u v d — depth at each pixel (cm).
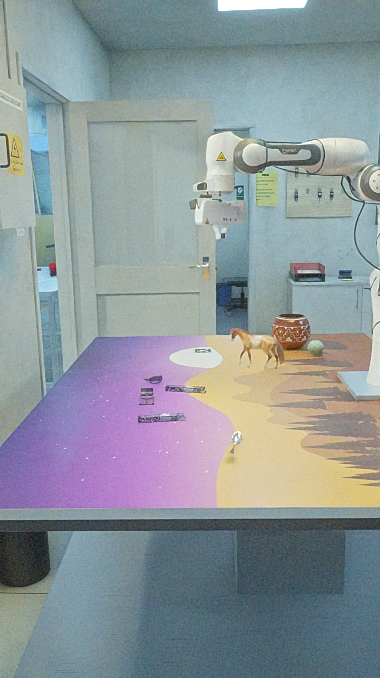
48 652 157.6
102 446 153.1
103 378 216.1
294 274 488.0
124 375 219.5
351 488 127.3
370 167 176.4
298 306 490.9
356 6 398.4
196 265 380.7
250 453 146.8
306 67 489.8
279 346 219.3
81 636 163.3
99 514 121.4
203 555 200.5
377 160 502.2
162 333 397.0
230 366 229.0
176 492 127.2
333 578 177.9
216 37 463.0
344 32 456.8
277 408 179.5
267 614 170.6
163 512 120.9
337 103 494.4
